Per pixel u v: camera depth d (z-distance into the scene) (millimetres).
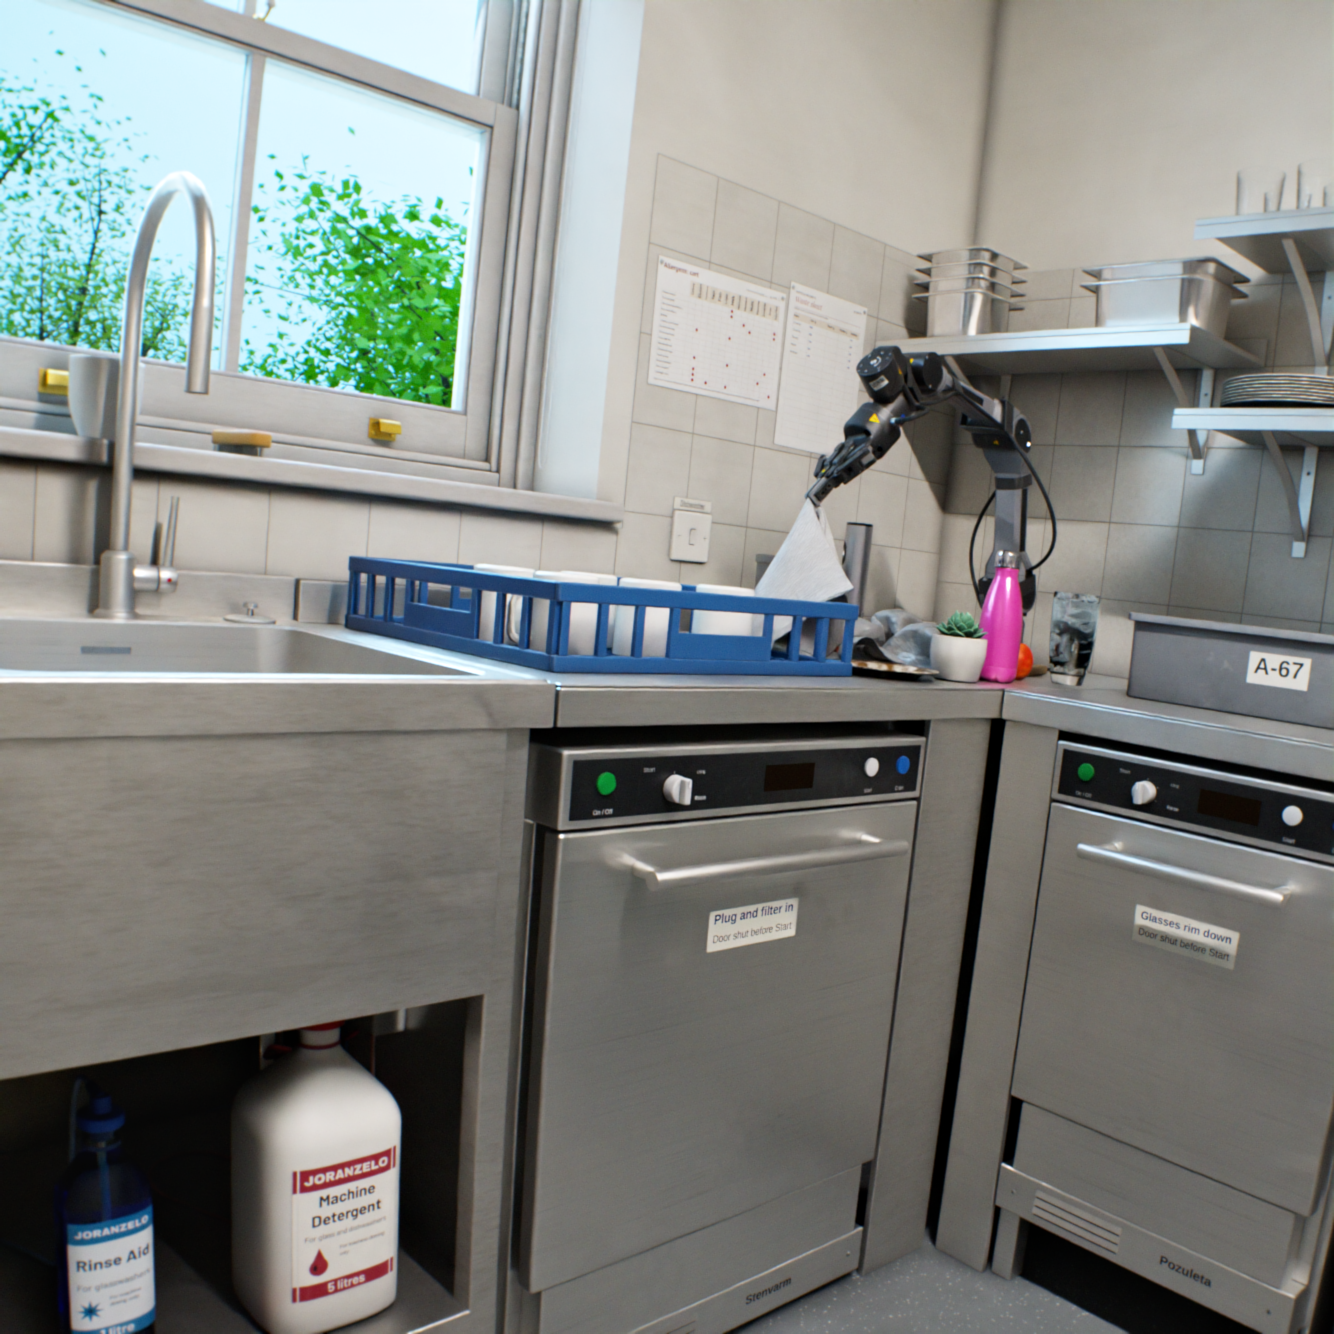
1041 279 2486
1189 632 1806
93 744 927
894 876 1689
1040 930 1762
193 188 1256
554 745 1285
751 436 2241
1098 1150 1707
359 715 1083
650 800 1351
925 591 2676
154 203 1341
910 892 1735
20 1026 916
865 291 2390
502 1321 1382
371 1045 1509
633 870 1346
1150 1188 1650
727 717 1408
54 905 923
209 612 1584
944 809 1759
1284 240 1923
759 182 2152
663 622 1514
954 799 1772
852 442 1770
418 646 1493
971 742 1779
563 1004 1310
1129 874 1660
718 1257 1568
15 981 909
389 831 1129
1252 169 2163
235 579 1602
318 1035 1230
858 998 1677
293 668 1566
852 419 1782
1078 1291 1822
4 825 888
